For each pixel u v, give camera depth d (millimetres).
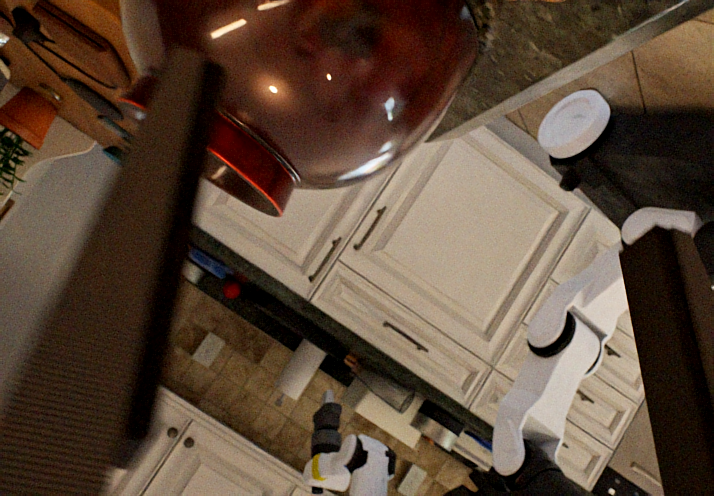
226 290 2824
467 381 2456
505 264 2493
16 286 2739
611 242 2581
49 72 1286
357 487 1915
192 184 56
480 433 2437
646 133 1950
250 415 2898
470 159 2478
